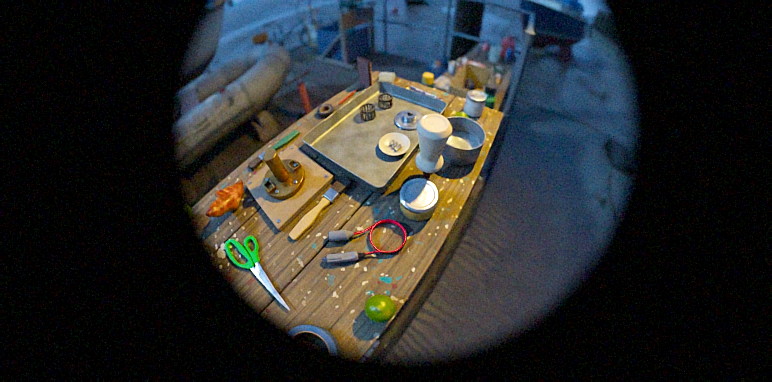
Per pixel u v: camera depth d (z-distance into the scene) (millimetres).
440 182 519
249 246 342
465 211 1282
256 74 1437
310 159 539
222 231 350
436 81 1433
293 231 383
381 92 830
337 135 636
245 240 343
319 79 2625
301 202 436
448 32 2492
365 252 377
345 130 655
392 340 713
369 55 3240
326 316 264
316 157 571
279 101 2232
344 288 314
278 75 1629
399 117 697
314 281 316
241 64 1803
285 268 324
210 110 1102
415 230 421
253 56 1824
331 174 506
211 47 3074
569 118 3698
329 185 500
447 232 416
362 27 2842
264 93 1497
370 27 2985
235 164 1468
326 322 254
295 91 2401
